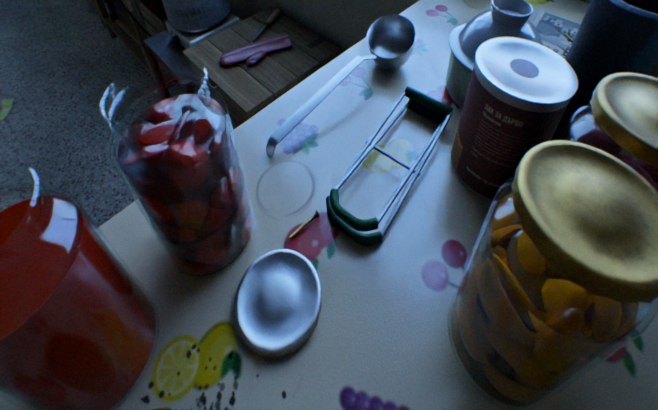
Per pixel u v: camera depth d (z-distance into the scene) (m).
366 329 0.279
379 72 0.513
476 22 0.419
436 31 0.594
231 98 1.113
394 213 0.339
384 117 0.447
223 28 1.571
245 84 1.156
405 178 0.359
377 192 0.369
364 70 0.517
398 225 0.342
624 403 0.243
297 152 0.408
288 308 0.283
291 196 0.366
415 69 0.518
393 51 0.533
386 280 0.305
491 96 0.299
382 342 0.272
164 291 0.300
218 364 0.263
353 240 0.332
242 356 0.267
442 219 0.346
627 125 0.202
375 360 0.264
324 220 0.347
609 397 0.245
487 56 0.323
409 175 0.363
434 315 0.285
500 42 0.337
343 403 0.246
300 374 0.258
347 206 0.357
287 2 1.479
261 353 0.261
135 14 1.679
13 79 2.157
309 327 0.272
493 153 0.324
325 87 0.437
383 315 0.286
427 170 0.388
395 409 0.243
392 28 0.531
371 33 0.521
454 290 0.299
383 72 0.513
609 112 0.210
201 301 0.295
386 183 0.376
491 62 0.317
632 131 0.199
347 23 1.255
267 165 0.395
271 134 0.429
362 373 0.258
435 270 0.311
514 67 0.311
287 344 0.264
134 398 0.248
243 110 1.077
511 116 0.293
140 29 1.726
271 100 1.126
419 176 0.368
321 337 0.275
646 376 0.253
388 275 0.308
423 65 0.525
